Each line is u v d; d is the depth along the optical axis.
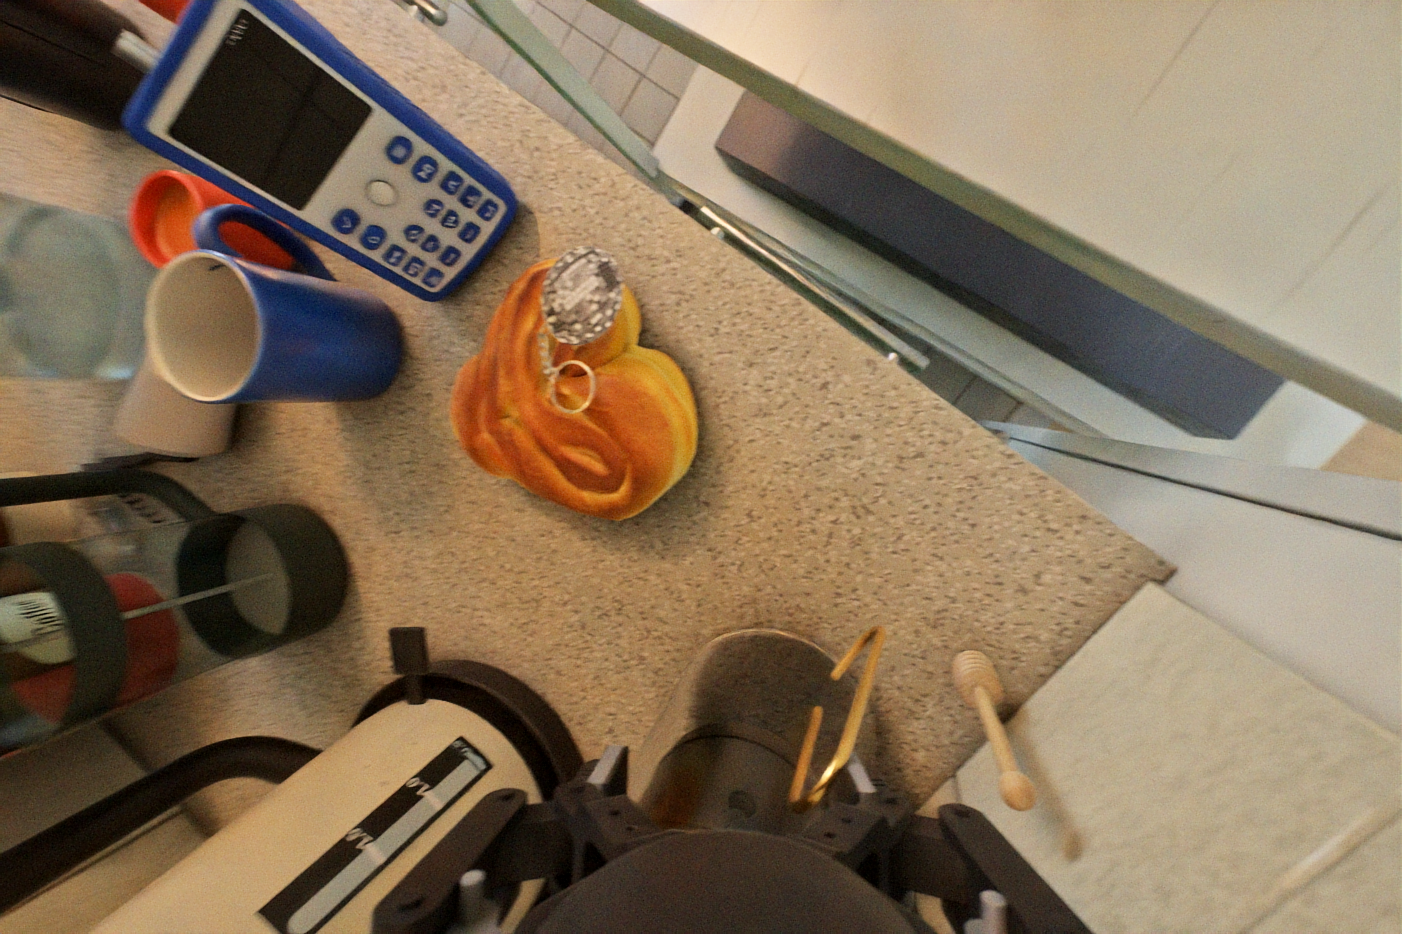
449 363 0.385
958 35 0.302
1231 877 0.162
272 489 0.435
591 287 0.297
